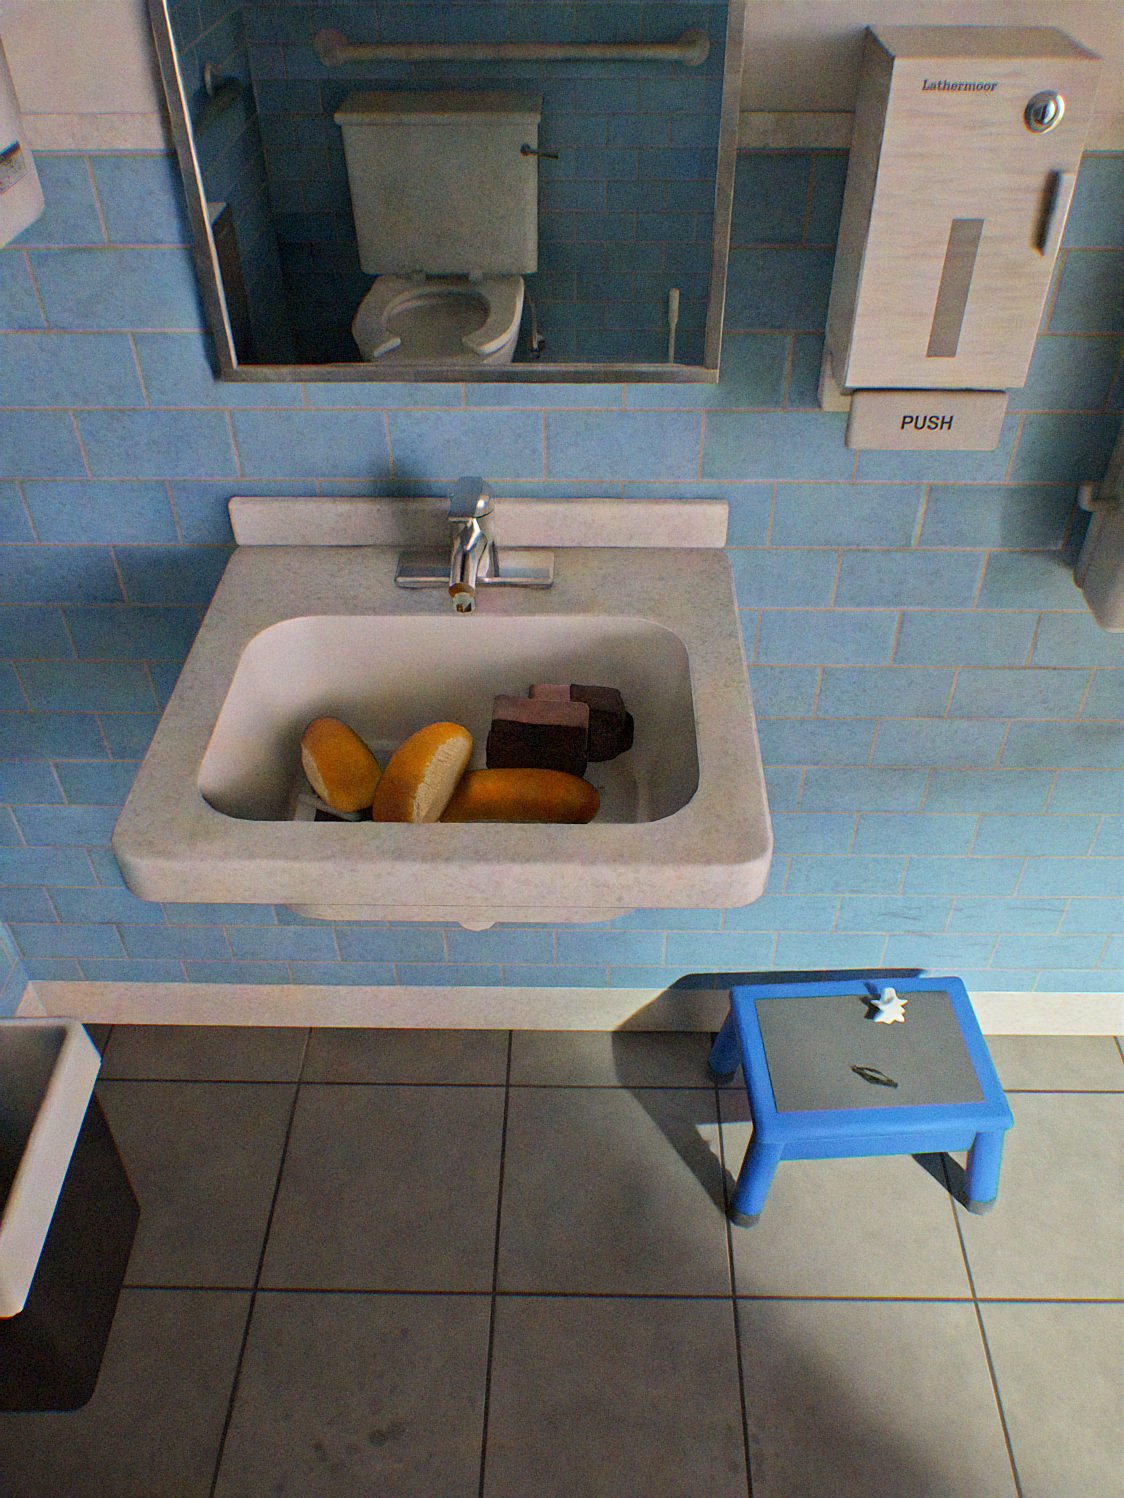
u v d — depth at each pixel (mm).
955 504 1200
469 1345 1444
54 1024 1338
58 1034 1346
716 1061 1684
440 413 1145
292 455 1177
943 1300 1482
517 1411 1388
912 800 1470
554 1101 1698
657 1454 1352
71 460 1184
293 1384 1411
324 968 1707
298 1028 1793
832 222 1023
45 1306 1255
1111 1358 1427
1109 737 1397
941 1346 1440
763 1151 1464
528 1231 1553
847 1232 1549
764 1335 1451
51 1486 1328
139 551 1253
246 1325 1463
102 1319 1425
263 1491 1325
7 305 1082
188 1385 1410
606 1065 1742
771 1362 1427
